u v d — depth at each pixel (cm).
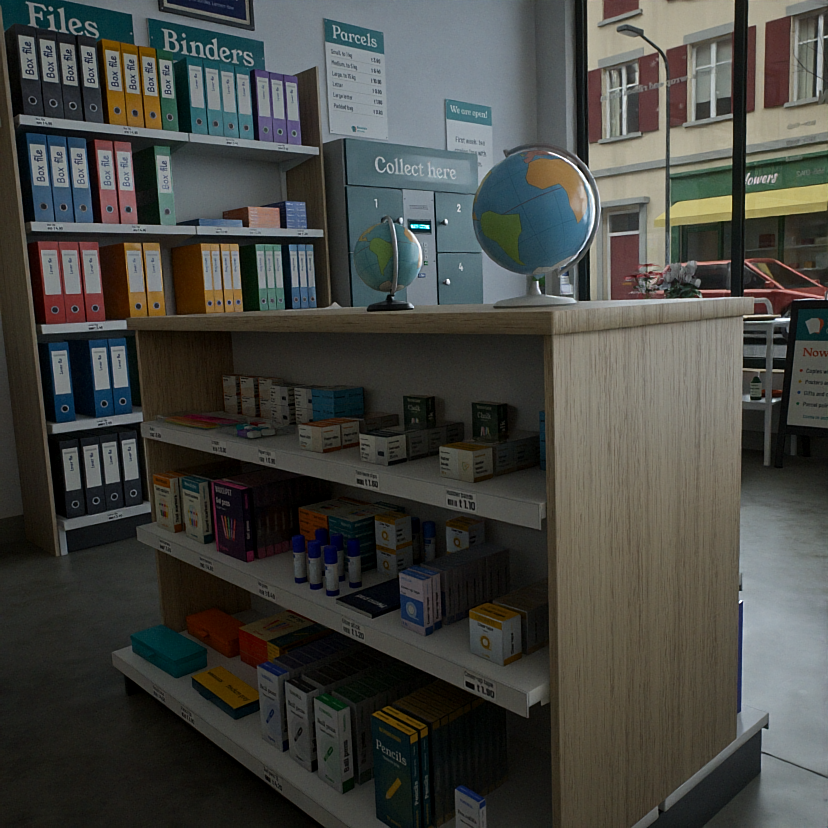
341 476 142.2
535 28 547.7
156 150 339.9
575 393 110.5
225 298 366.1
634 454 121.8
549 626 113.0
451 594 134.9
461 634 131.2
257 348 208.6
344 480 141.7
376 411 176.1
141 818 156.1
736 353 141.4
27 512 343.7
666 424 127.3
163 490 197.0
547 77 545.6
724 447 141.1
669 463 128.9
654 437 125.2
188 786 165.8
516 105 541.3
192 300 367.7
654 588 128.7
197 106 349.6
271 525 174.7
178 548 186.8
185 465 211.4
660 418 126.0
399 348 168.0
